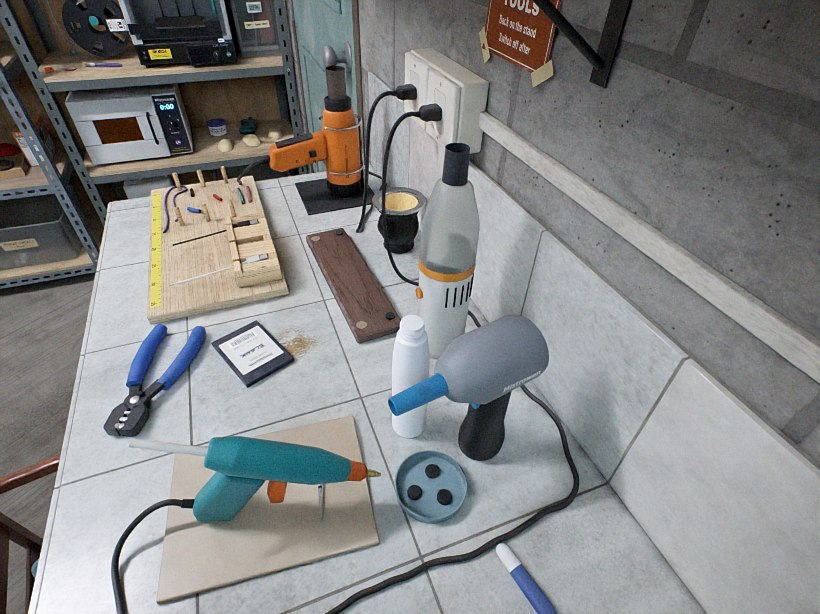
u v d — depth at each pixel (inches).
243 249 29.11
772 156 11.49
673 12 12.99
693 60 12.78
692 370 14.39
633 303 16.60
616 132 15.78
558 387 21.62
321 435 21.05
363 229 34.51
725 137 12.43
